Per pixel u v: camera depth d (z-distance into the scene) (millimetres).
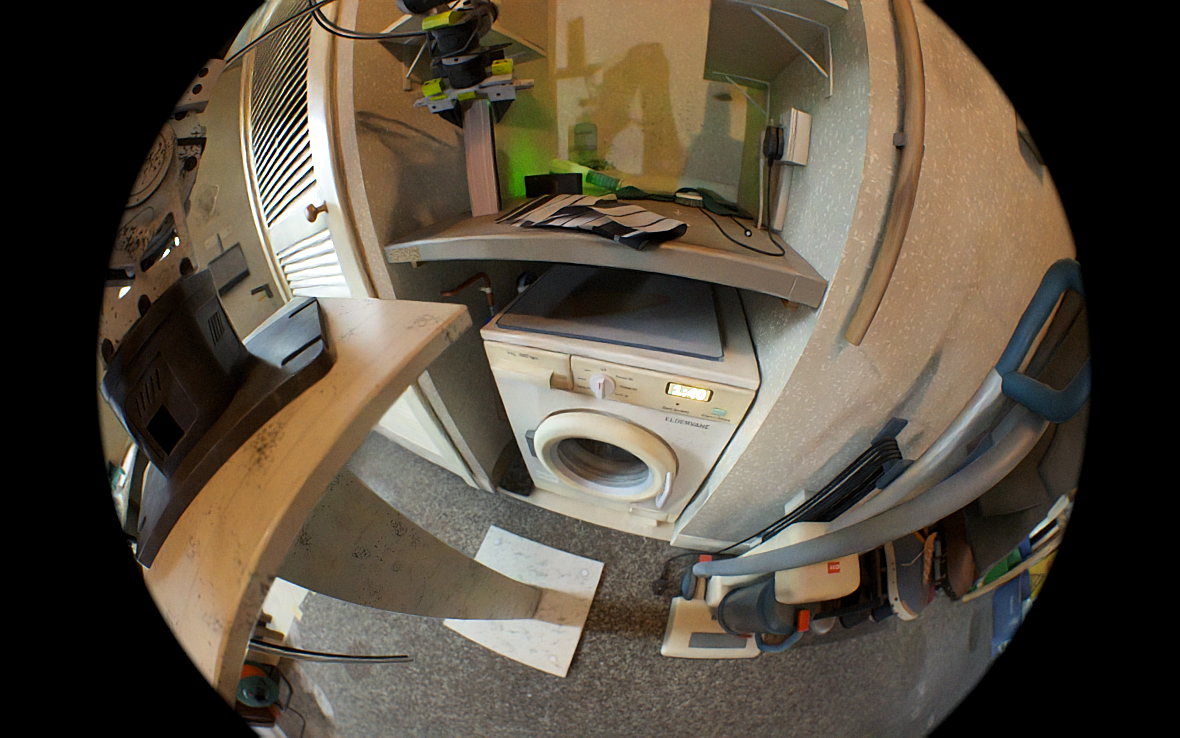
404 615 553
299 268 490
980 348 138
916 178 92
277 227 404
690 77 513
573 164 619
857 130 120
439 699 346
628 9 363
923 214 120
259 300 825
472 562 300
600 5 363
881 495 220
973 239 86
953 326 158
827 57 98
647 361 443
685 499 710
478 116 323
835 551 185
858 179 146
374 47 138
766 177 435
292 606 387
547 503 935
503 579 402
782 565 253
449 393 655
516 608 481
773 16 90
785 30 109
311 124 196
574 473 740
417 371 100
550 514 903
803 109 212
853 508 450
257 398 60
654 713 367
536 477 896
